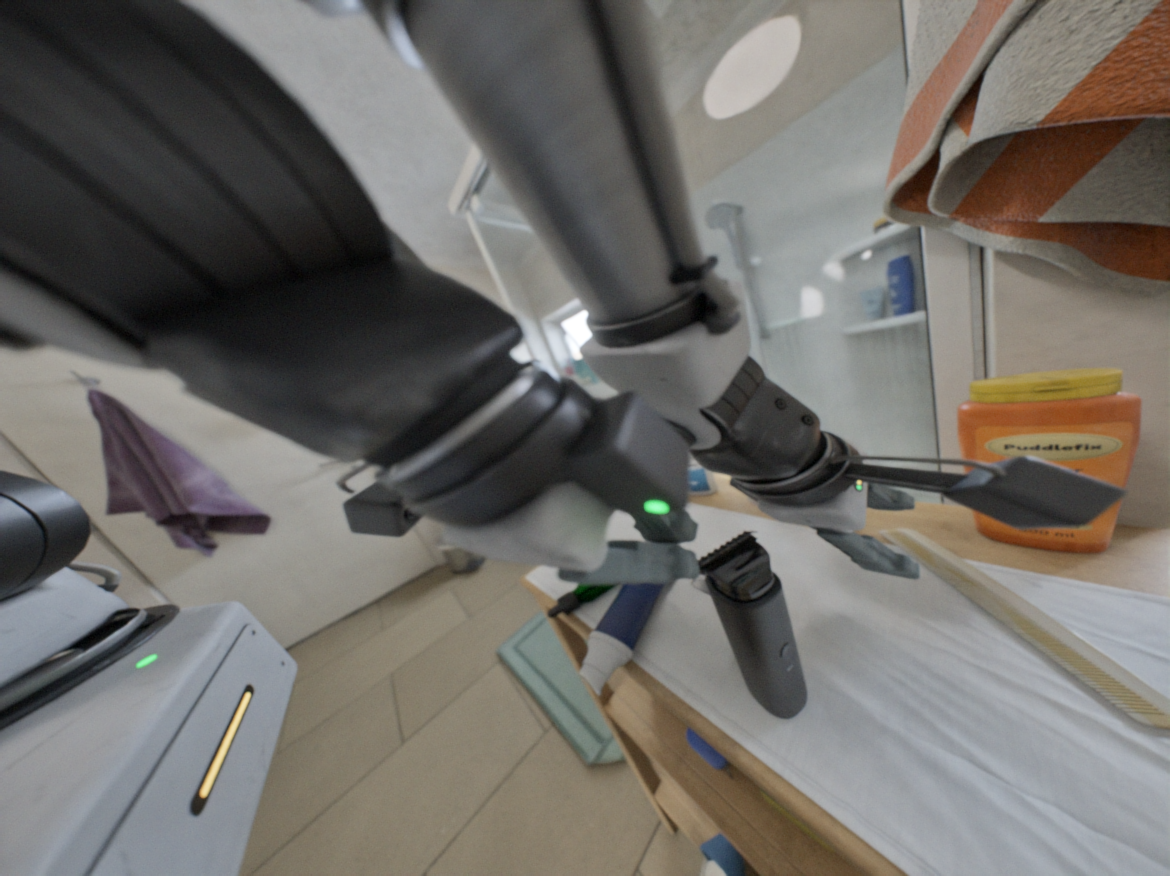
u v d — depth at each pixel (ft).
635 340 0.339
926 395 3.208
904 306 2.761
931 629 0.707
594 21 0.165
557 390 0.240
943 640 0.679
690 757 1.171
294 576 4.284
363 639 4.025
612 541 0.384
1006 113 0.562
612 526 1.552
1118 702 0.515
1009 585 0.767
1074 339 0.836
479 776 2.226
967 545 0.921
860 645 0.709
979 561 0.857
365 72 2.588
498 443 0.196
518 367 0.239
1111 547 0.806
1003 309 0.894
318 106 2.762
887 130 2.623
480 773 2.243
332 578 4.551
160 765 0.314
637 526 0.470
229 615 0.533
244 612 0.565
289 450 4.331
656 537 0.452
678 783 1.107
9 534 0.448
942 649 0.662
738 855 1.302
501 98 0.188
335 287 0.184
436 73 0.194
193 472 3.486
